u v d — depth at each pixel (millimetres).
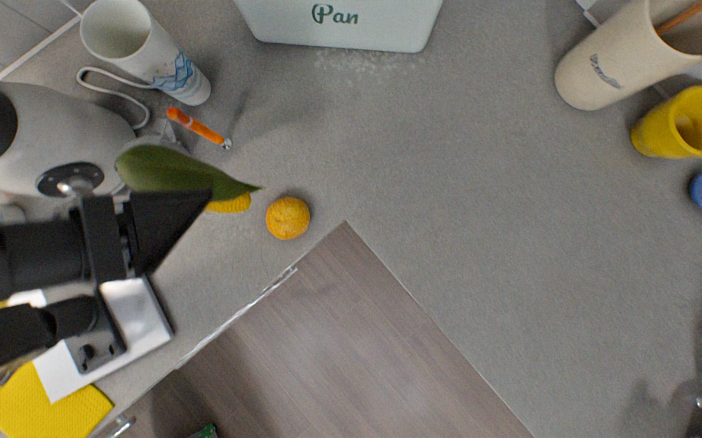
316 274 1349
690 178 490
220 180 306
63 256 200
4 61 471
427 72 497
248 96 489
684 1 377
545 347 464
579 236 479
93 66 488
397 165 483
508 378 459
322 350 1323
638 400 459
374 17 414
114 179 438
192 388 1300
